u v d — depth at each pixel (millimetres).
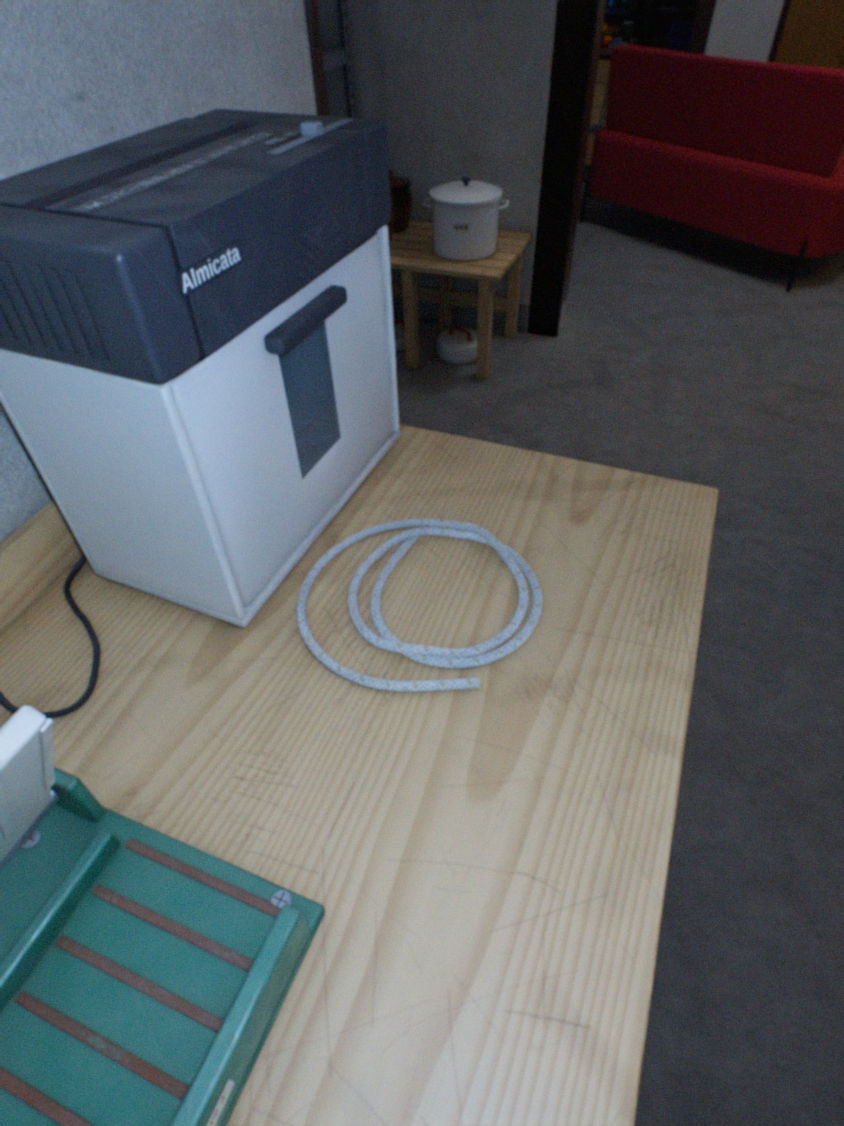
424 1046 341
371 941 377
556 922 381
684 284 3073
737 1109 968
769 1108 968
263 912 379
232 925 374
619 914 383
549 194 2377
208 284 389
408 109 2366
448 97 2292
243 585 525
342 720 481
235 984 353
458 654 511
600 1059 335
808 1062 1005
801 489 1981
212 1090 293
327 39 2314
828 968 1092
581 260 3318
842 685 1484
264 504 521
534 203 2416
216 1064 299
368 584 579
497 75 2195
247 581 529
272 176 415
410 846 415
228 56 647
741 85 2770
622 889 393
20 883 394
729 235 3069
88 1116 316
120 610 565
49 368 414
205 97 633
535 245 2514
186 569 513
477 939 376
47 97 489
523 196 2414
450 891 395
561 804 431
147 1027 341
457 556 601
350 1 2212
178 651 531
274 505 535
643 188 3311
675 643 523
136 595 577
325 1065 337
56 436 464
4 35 451
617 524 626
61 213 377
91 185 422
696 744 1390
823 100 2574
